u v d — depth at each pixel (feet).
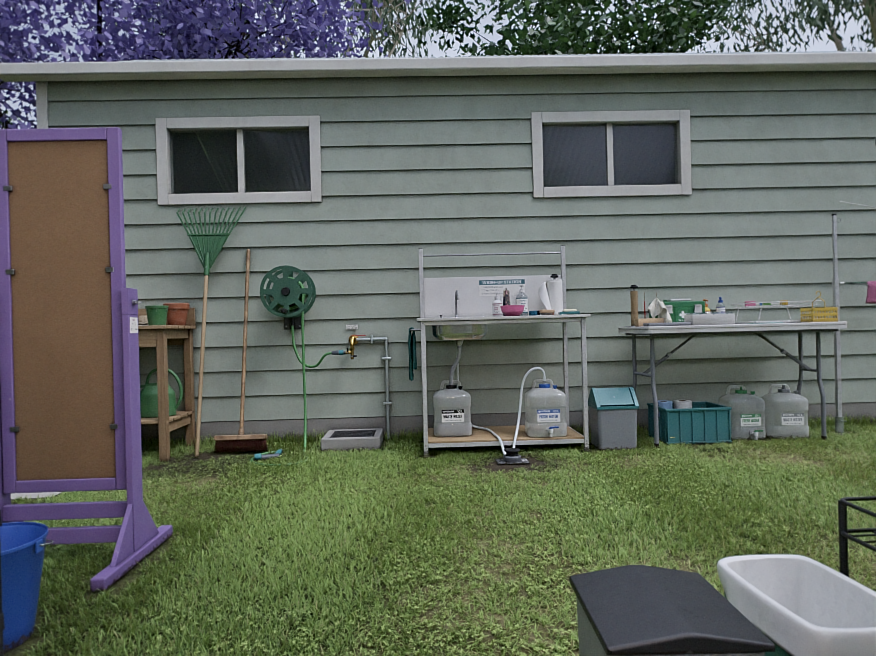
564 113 12.786
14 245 6.156
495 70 12.426
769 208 12.935
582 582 3.118
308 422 12.665
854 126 13.000
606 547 6.122
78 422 6.176
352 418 12.691
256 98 12.648
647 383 12.861
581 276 12.836
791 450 10.713
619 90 12.839
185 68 12.150
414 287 12.724
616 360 12.840
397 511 7.708
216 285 12.616
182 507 8.134
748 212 12.957
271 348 12.666
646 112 12.836
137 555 6.086
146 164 12.570
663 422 11.576
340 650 4.384
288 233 12.659
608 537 6.477
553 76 12.823
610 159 12.927
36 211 6.162
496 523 7.136
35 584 4.679
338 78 12.695
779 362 12.970
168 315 11.953
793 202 12.959
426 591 5.334
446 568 5.750
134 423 6.167
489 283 12.367
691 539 6.388
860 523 6.676
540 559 5.980
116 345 6.164
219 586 5.499
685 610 2.703
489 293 12.368
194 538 6.881
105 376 6.184
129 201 12.581
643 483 8.512
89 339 6.179
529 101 12.809
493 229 12.782
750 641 2.491
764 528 6.601
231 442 11.679
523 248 12.808
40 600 5.210
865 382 13.027
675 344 12.900
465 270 12.780
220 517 7.646
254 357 12.643
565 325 12.383
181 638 4.613
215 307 12.621
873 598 2.982
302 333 12.221
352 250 12.708
